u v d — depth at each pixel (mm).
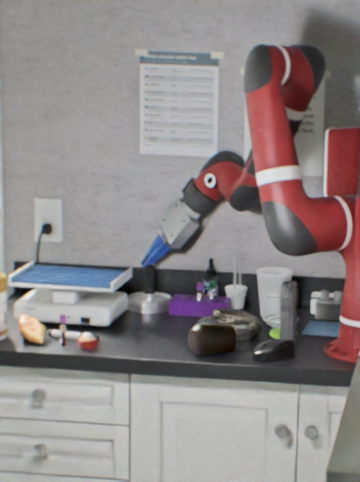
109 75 3937
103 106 3960
